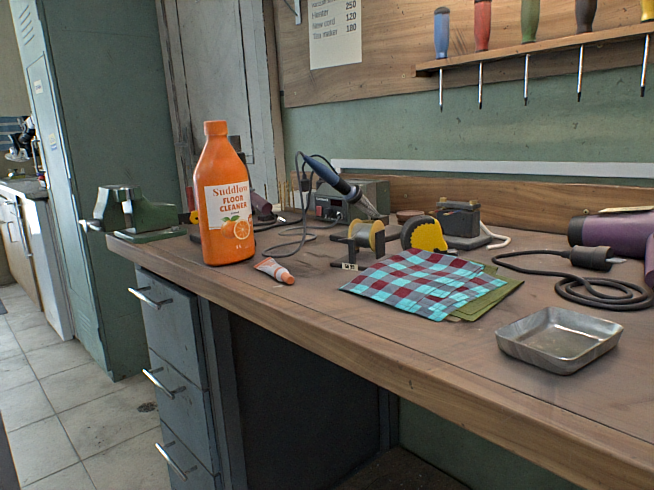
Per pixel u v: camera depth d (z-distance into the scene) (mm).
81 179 1972
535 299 595
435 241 790
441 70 995
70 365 2393
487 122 1002
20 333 2841
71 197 1993
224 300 735
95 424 1880
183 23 1860
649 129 785
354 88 1242
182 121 2044
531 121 931
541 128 919
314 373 1177
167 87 2060
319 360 1181
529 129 937
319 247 922
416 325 539
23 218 2770
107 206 1031
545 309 513
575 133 873
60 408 2008
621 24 765
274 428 1116
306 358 1151
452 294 592
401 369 462
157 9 1979
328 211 1117
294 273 763
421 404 451
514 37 899
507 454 1137
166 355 1115
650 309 545
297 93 1425
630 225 718
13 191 2598
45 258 2478
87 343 2387
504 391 399
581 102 855
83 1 1879
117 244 1119
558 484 1049
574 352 449
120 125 2041
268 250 920
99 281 2081
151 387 2135
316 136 1435
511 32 901
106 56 1964
